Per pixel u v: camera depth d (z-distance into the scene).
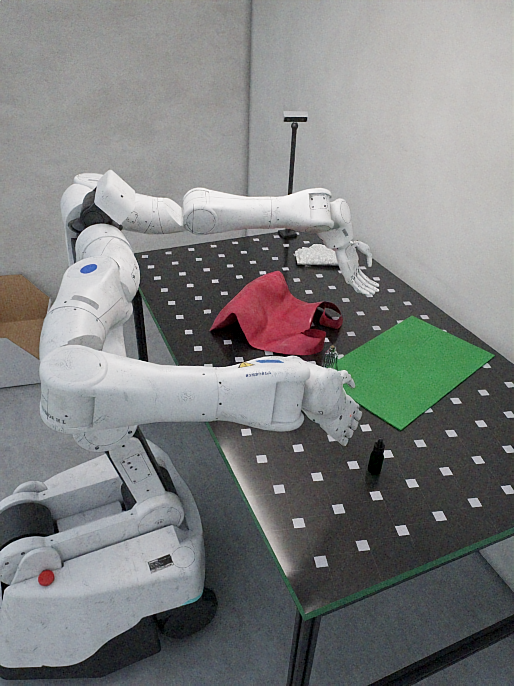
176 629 1.617
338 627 1.713
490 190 1.572
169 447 2.333
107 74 2.664
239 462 1.193
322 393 0.825
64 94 2.639
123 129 2.832
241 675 1.589
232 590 1.805
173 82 2.802
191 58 2.774
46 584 1.393
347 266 1.481
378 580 0.970
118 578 1.426
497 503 1.118
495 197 1.560
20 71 2.518
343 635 1.692
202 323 1.653
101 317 0.816
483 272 1.661
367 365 1.491
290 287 1.854
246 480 1.151
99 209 1.042
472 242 1.678
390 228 2.050
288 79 2.546
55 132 2.714
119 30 2.583
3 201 2.794
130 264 0.959
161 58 2.720
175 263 1.981
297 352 1.519
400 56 1.808
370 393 1.393
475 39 1.513
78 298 0.812
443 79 1.653
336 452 1.225
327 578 0.971
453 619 1.743
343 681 1.583
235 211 1.333
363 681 1.584
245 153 3.165
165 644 1.656
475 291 1.708
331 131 2.293
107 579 1.423
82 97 2.676
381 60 1.902
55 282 3.140
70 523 1.608
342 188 2.303
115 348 1.213
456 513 1.095
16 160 2.714
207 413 0.755
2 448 2.304
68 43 2.532
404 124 1.858
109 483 1.624
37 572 1.420
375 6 1.874
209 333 1.609
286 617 1.735
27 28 2.440
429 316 1.720
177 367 0.761
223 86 2.911
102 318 0.818
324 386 0.824
